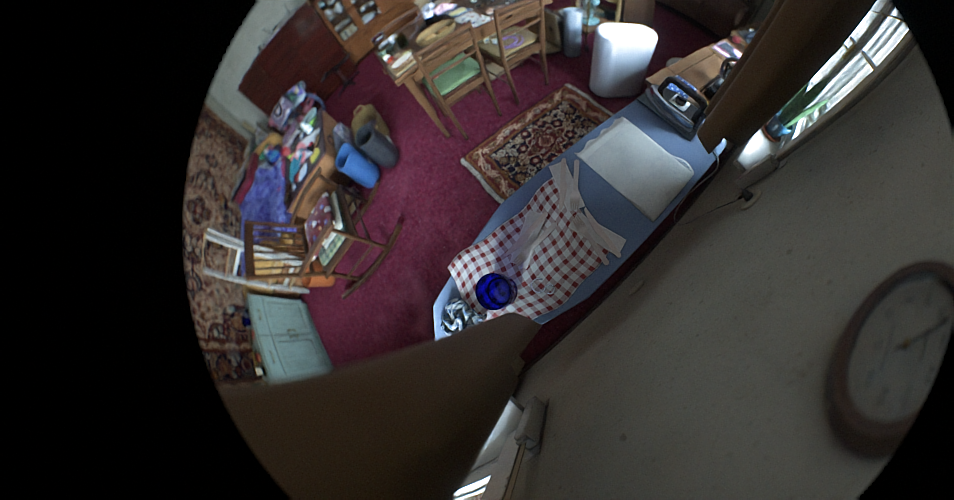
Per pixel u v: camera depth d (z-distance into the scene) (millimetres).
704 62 942
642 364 389
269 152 1001
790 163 446
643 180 652
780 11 150
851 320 85
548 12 1497
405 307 1344
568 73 1835
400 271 1401
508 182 1562
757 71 265
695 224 964
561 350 1032
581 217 622
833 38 119
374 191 1453
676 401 232
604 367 509
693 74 905
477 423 189
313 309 1256
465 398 111
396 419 62
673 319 448
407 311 1338
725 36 1926
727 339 255
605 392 393
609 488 154
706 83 896
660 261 985
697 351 291
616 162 667
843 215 175
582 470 211
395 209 1507
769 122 667
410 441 55
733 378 189
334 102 1862
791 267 235
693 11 1941
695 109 661
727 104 372
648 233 621
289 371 608
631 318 677
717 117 416
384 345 1262
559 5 2211
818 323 134
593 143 679
